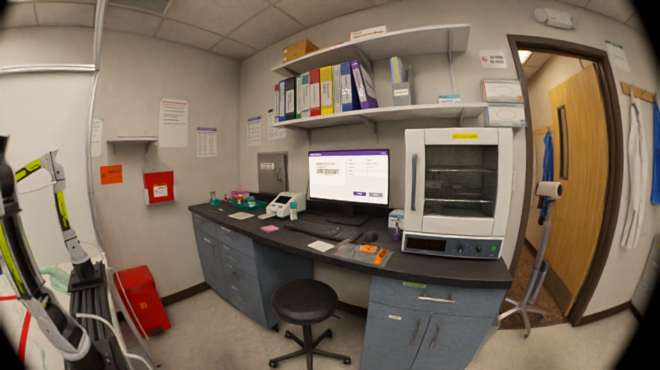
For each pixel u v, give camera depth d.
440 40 0.841
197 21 1.137
